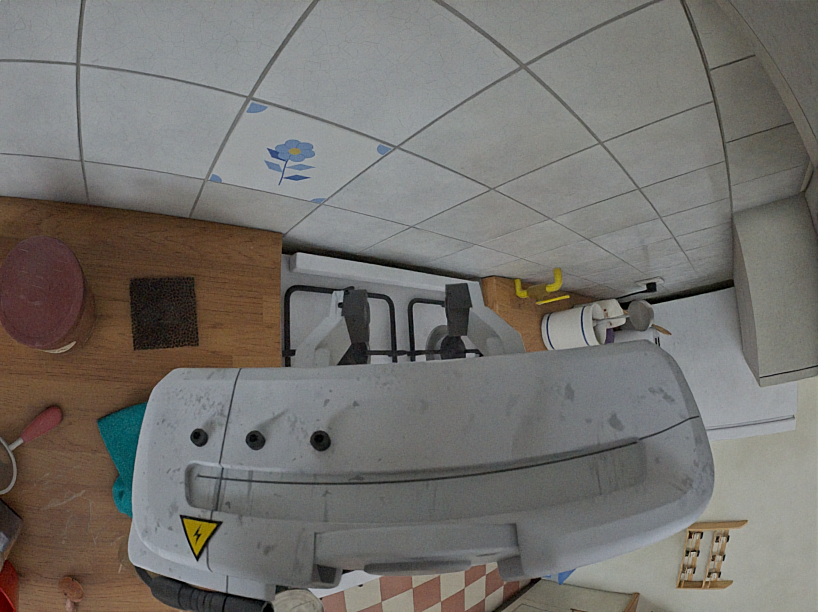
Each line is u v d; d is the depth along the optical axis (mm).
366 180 407
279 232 536
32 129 192
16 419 246
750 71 170
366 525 86
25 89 147
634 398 104
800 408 1051
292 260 580
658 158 344
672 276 972
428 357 743
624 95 250
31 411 264
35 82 147
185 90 225
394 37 208
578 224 558
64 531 248
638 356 115
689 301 1202
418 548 70
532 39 205
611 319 896
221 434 107
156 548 78
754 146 274
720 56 170
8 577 140
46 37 116
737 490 1261
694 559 1327
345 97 267
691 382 1161
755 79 176
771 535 975
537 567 72
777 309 402
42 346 212
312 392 117
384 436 105
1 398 237
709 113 245
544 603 1782
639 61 206
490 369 118
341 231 554
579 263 795
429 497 93
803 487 905
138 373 371
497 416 107
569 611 1612
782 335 390
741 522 1159
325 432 104
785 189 352
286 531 85
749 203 425
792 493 956
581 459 96
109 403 338
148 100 222
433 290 791
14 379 256
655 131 294
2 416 233
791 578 717
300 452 102
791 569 750
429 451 101
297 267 568
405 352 657
